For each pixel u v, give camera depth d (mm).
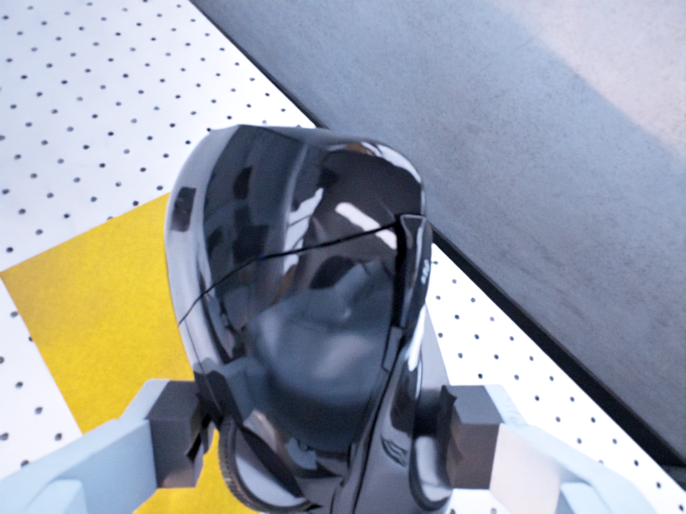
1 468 308
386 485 88
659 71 609
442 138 992
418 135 1041
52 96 420
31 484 71
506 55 753
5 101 410
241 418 79
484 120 876
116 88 436
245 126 79
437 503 109
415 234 61
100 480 81
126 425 87
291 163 67
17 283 350
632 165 722
